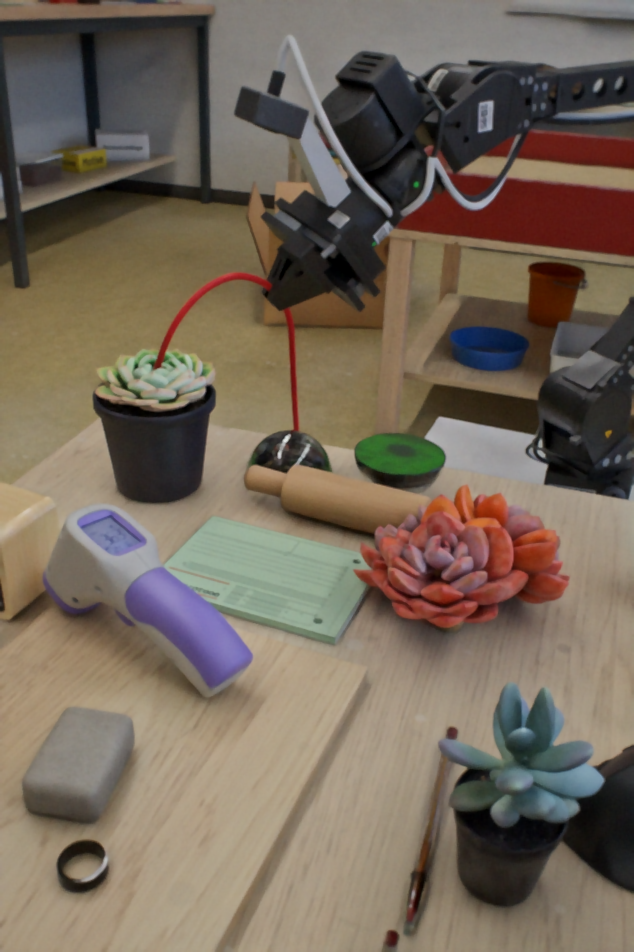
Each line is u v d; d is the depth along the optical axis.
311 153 0.691
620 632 0.626
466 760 0.406
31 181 3.649
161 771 0.484
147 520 0.730
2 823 0.450
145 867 0.431
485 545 0.560
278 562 0.674
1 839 0.441
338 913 0.427
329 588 0.647
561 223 1.847
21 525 0.591
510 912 0.431
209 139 4.395
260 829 0.453
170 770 0.484
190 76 4.309
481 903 0.434
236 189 4.493
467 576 0.547
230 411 2.345
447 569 0.556
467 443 1.242
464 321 2.515
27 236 3.822
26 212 4.192
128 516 0.580
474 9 3.804
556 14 3.718
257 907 0.428
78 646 0.571
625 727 0.544
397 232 1.961
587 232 1.839
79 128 4.485
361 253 0.718
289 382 2.532
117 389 0.703
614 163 2.475
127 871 0.428
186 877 0.427
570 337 2.304
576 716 0.551
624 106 3.579
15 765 0.483
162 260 3.579
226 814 0.460
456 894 0.438
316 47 4.071
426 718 0.544
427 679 0.575
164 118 4.443
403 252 1.982
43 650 0.566
